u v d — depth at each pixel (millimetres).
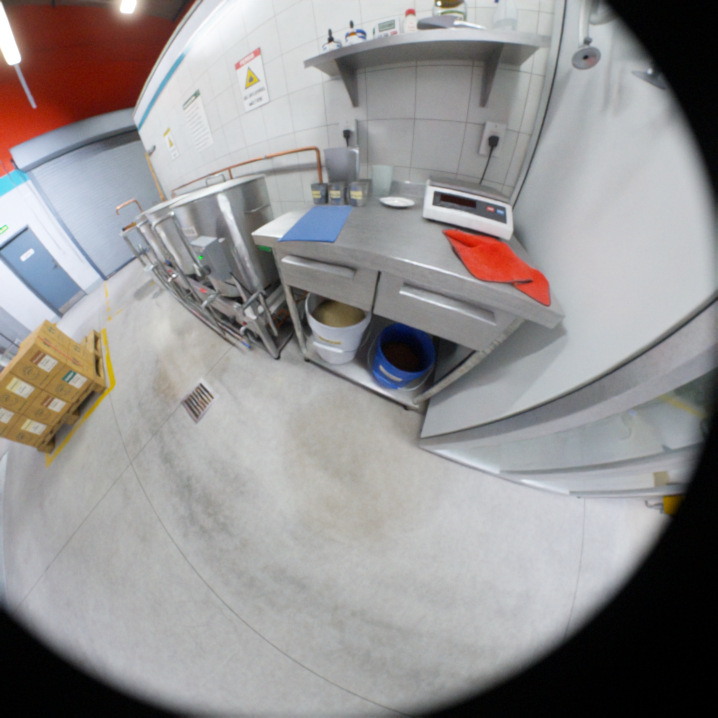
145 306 1888
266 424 866
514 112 223
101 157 2082
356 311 859
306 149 709
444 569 235
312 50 381
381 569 309
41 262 1797
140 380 1125
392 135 526
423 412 771
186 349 1312
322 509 542
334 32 299
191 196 620
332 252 385
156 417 908
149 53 1476
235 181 642
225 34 382
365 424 798
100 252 2820
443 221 387
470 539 287
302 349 992
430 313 347
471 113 313
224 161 1062
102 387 1042
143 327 1597
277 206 1133
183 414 926
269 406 939
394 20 159
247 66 506
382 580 273
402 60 292
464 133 373
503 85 189
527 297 187
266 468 700
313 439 785
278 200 1092
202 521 499
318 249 401
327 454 723
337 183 577
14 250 1240
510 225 284
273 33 353
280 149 819
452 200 365
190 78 629
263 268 890
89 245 2559
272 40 381
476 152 391
